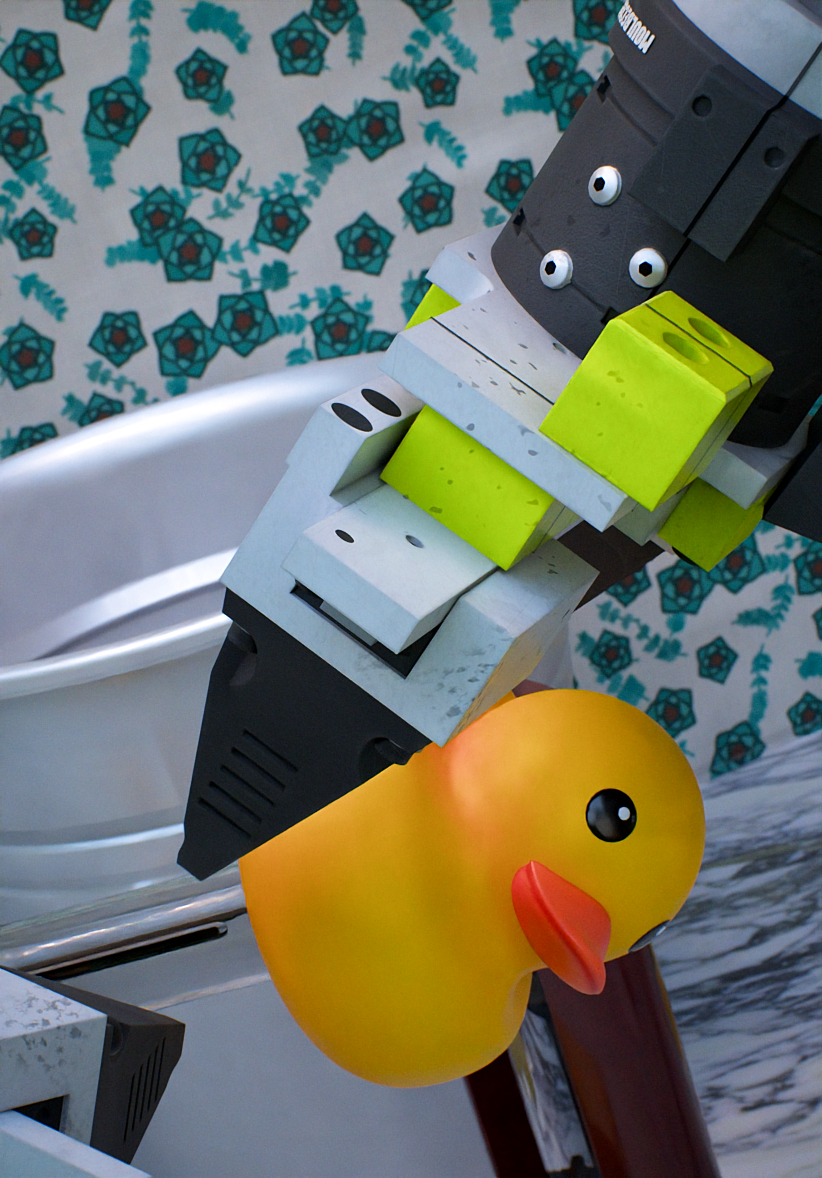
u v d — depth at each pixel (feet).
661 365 1.456
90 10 3.739
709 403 1.452
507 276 1.637
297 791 1.570
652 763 1.726
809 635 4.274
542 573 1.535
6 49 3.710
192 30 3.790
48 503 3.670
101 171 3.782
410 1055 1.720
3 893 3.168
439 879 1.696
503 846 1.708
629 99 1.590
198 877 1.676
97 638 3.696
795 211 1.559
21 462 3.670
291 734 1.541
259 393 3.684
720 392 1.452
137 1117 1.477
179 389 3.871
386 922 1.684
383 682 1.479
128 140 3.787
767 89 1.537
